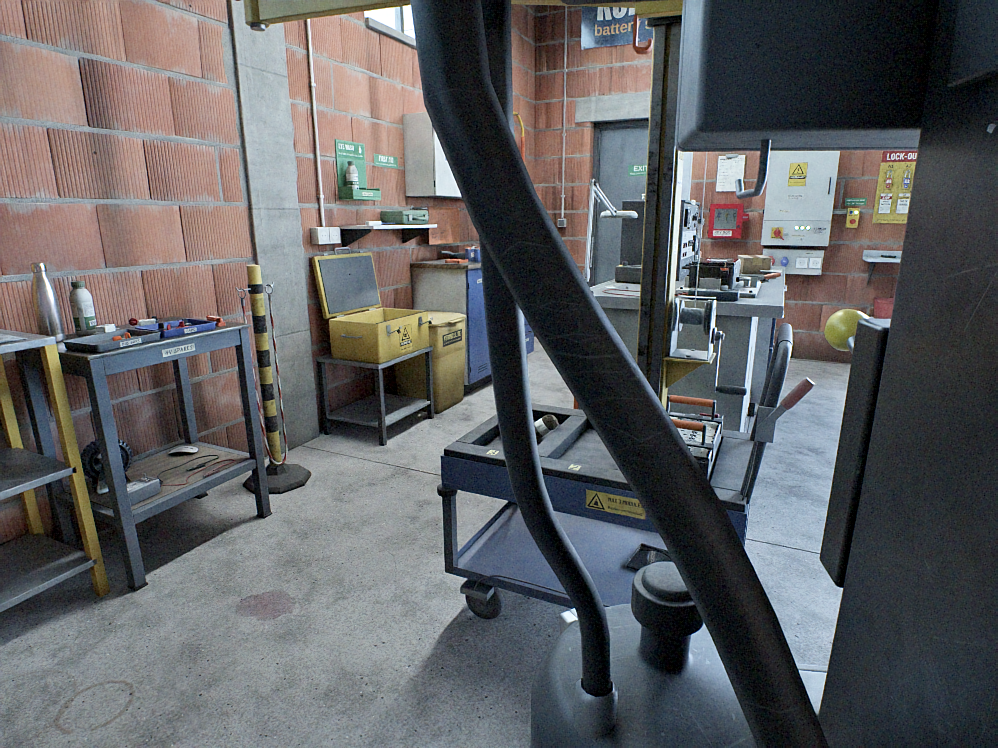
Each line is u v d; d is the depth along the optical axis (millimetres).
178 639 1659
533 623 1733
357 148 3281
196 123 2384
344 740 1335
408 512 2401
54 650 1605
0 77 1760
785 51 300
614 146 5341
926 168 277
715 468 1469
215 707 1423
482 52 125
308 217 3015
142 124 2182
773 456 2951
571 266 127
